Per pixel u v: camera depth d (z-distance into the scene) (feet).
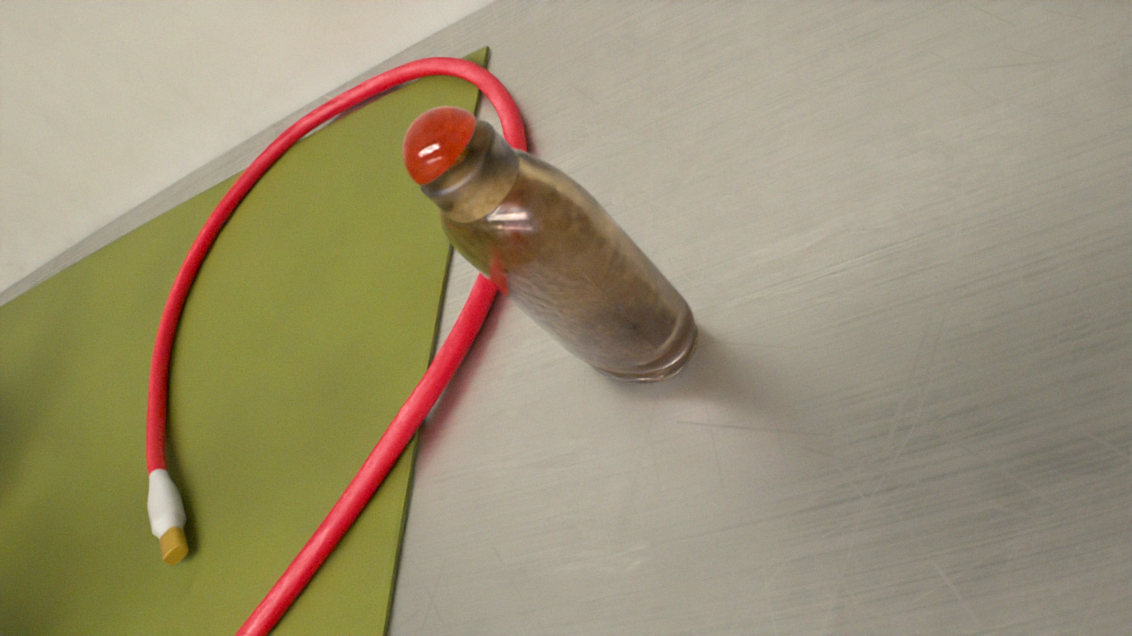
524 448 0.707
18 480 1.153
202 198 1.252
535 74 0.961
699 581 0.572
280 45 1.163
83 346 1.236
